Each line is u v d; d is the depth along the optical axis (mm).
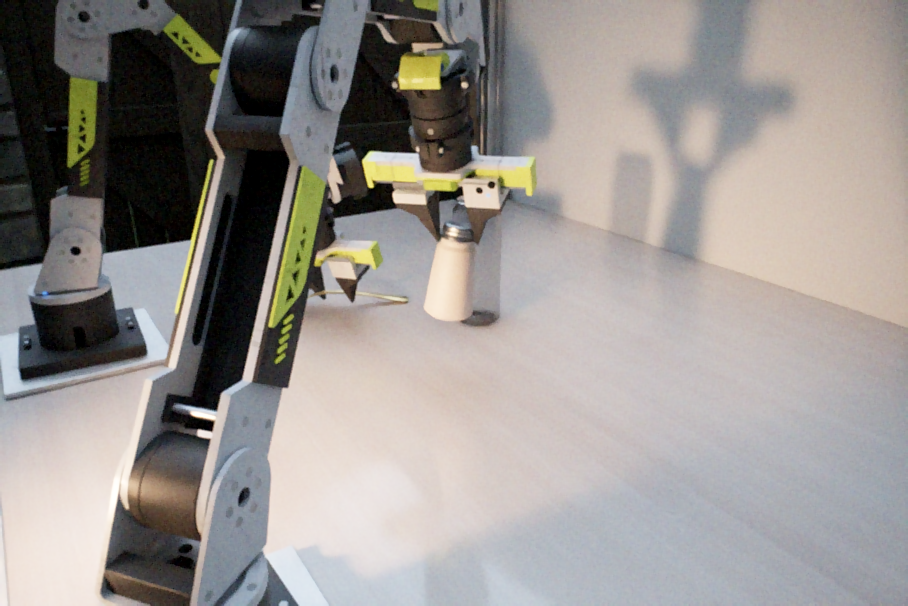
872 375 851
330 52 453
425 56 675
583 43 1380
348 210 2048
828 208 1033
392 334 980
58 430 765
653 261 1248
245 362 460
